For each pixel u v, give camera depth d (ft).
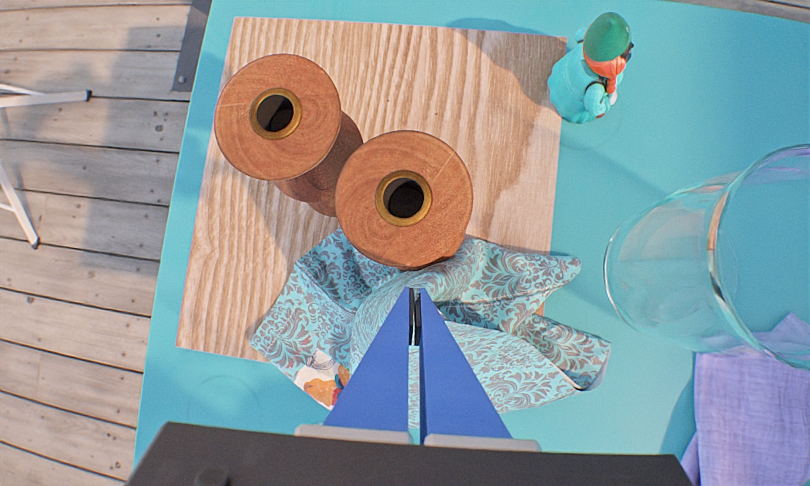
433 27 1.424
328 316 1.327
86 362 3.958
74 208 4.147
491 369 1.095
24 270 4.128
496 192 1.344
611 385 1.257
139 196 4.089
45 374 3.980
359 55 1.435
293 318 1.348
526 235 1.321
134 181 4.112
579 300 1.293
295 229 1.387
